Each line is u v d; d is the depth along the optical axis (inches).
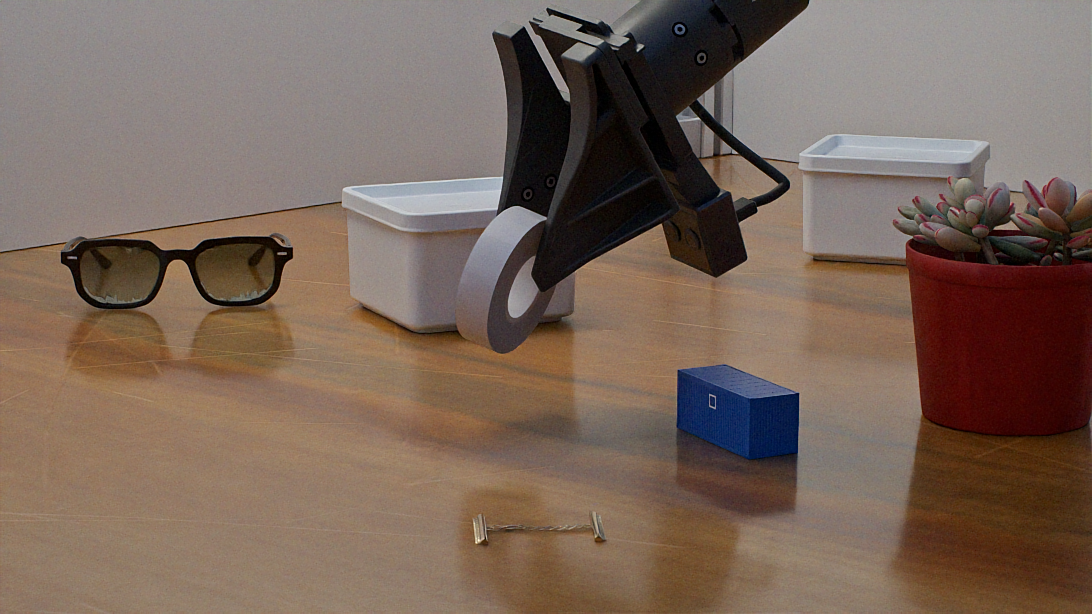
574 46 48.43
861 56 83.49
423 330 58.76
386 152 78.45
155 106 71.83
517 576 40.64
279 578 40.48
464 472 46.83
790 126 86.00
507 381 54.05
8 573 40.65
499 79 81.52
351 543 42.38
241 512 44.17
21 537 42.61
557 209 49.20
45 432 49.59
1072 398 49.65
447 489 45.68
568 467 47.20
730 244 51.99
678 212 51.99
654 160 49.23
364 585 40.14
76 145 70.07
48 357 56.15
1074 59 77.78
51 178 69.62
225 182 74.05
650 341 58.03
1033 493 45.54
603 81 48.25
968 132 80.93
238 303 61.69
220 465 47.23
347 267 66.87
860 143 71.25
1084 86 77.67
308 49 75.59
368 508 44.45
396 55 78.17
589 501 44.95
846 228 67.54
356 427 50.10
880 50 82.91
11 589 39.83
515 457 47.90
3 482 45.99
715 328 59.46
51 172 69.60
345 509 44.38
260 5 74.04
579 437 49.40
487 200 61.52
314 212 75.55
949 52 81.01
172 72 72.09
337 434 49.55
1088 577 40.66
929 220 50.78
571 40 48.78
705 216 51.45
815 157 67.28
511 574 40.74
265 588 39.97
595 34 48.95
